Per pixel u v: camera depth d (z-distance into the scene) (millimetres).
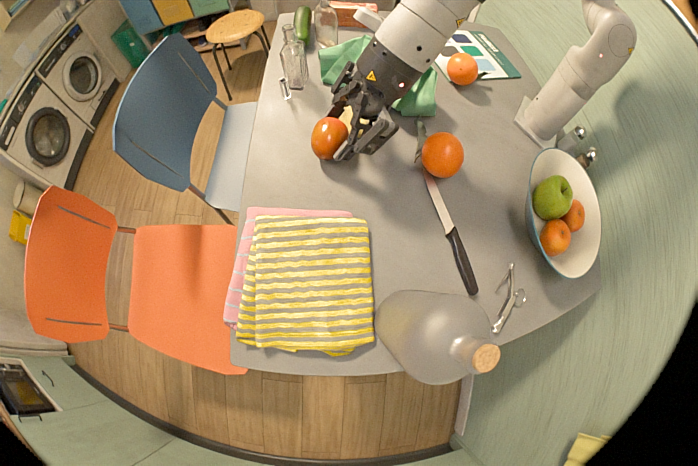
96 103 1498
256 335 241
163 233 615
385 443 496
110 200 1190
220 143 746
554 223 238
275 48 525
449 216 308
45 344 454
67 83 1110
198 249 590
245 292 265
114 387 589
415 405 596
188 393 660
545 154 283
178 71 560
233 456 432
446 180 341
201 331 481
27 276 208
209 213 1118
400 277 282
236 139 763
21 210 845
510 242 279
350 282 271
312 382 714
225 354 444
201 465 280
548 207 250
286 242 296
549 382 201
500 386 387
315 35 540
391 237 310
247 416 617
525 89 424
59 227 343
